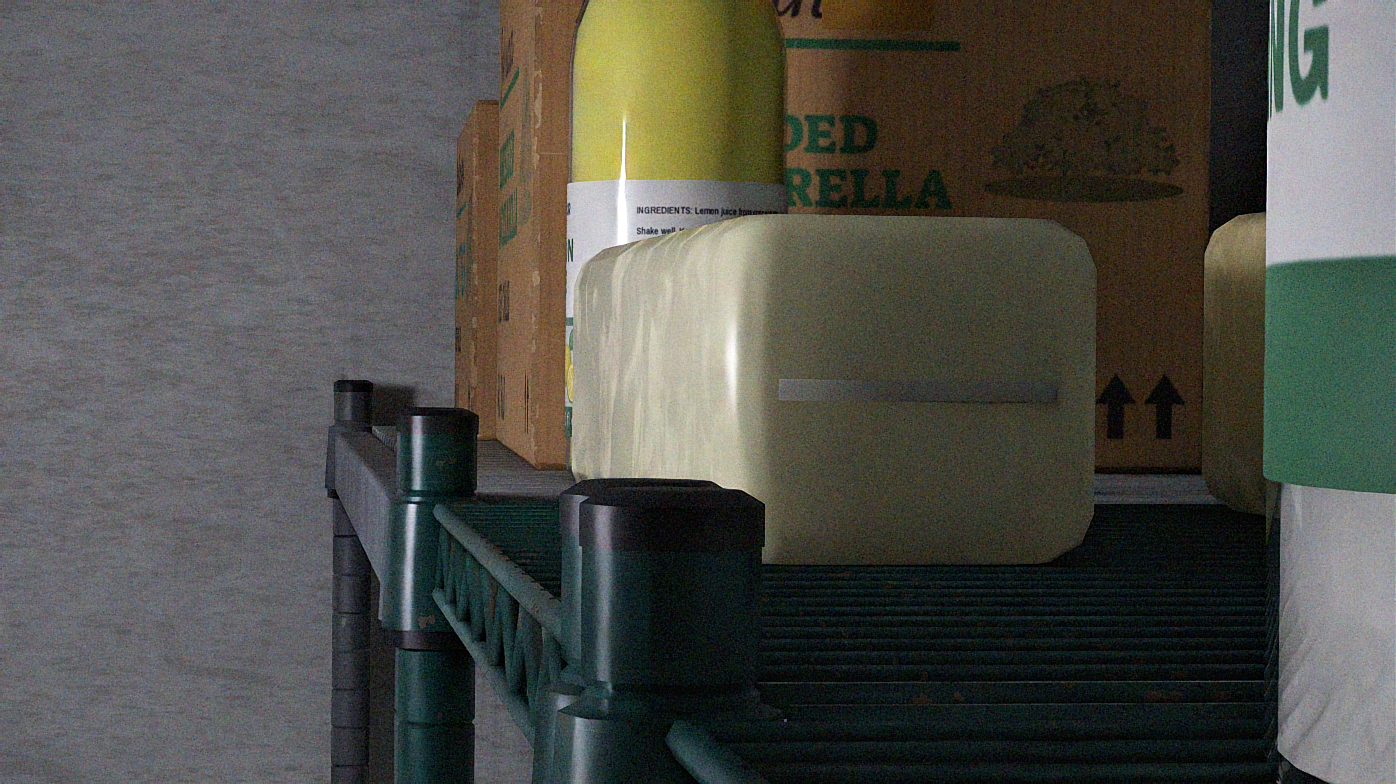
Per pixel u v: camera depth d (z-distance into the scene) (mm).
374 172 2164
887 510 742
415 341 2169
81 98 2137
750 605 442
